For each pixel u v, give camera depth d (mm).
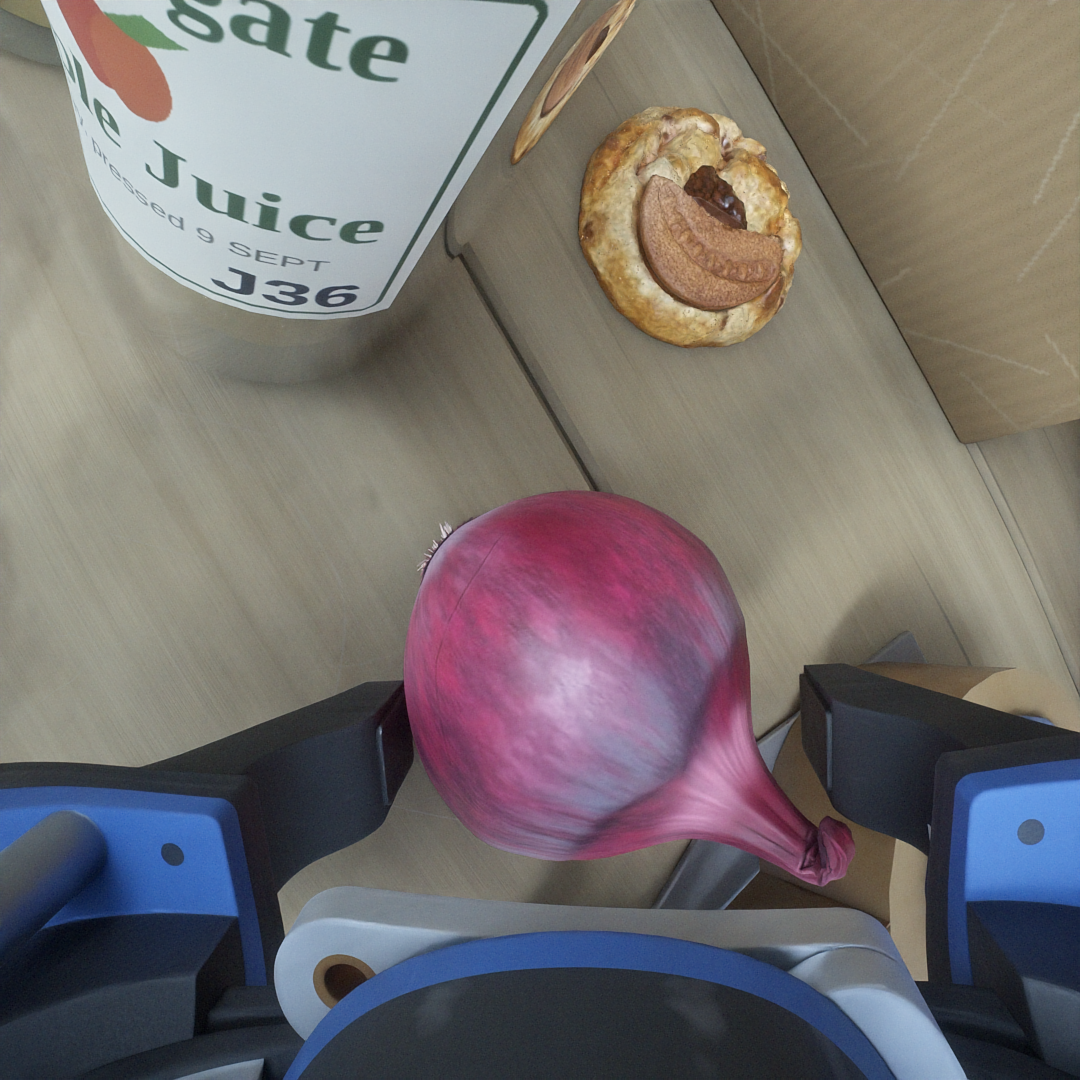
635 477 212
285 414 172
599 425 210
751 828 130
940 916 77
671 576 131
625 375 218
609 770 118
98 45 72
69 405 152
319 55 64
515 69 72
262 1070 65
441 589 137
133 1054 68
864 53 236
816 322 260
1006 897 71
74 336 155
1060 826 70
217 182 86
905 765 114
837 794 125
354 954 56
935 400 280
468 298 200
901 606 248
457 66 68
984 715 111
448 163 86
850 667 142
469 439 191
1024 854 71
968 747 100
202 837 76
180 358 165
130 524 153
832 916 58
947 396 274
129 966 70
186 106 74
